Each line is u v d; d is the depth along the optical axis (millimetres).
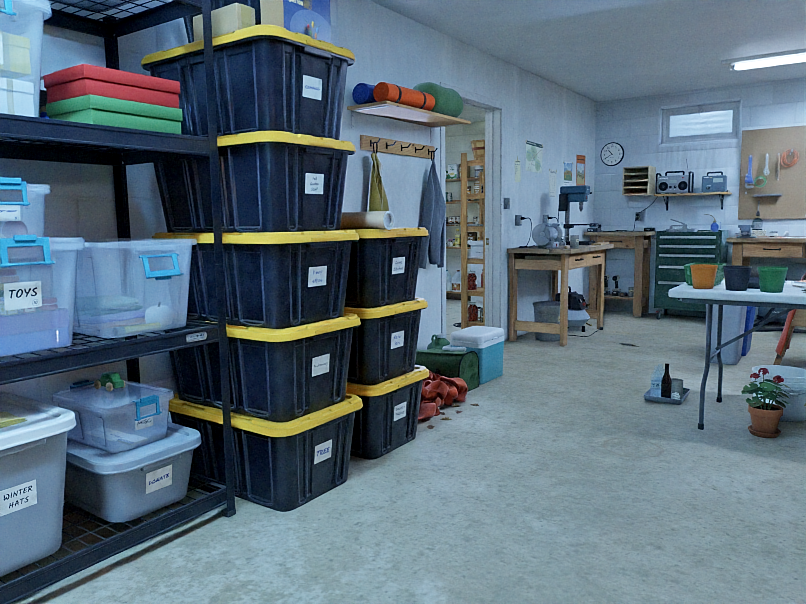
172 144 2136
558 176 6688
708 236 6515
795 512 2399
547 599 1873
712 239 6528
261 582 1983
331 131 2523
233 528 2336
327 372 2573
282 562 2098
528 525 2327
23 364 1786
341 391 2663
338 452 2647
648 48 5174
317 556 2132
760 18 4428
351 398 2700
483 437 3272
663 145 7147
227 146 2316
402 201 4375
